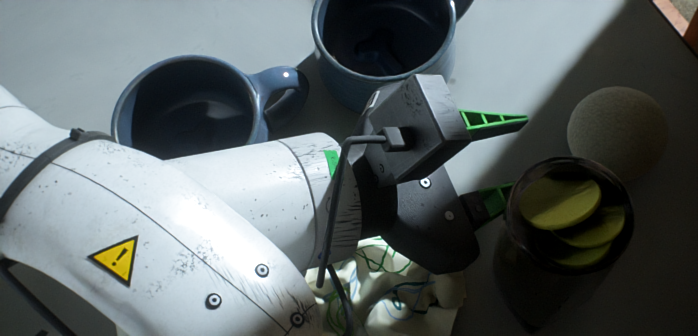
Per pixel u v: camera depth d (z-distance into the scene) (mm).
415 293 613
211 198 398
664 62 689
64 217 372
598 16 709
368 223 501
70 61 720
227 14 730
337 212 476
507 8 717
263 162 469
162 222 377
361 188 494
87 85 710
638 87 681
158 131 670
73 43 727
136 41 724
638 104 601
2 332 630
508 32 708
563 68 692
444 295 609
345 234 483
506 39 705
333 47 690
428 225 512
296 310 382
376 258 631
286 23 723
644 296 615
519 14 714
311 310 389
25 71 719
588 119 608
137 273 364
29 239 372
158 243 371
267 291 379
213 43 719
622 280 621
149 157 406
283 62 708
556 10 714
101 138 417
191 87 669
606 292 618
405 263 626
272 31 721
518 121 588
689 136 662
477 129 572
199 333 362
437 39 687
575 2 716
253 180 459
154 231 373
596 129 602
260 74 628
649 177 651
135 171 391
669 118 669
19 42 730
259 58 711
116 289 361
